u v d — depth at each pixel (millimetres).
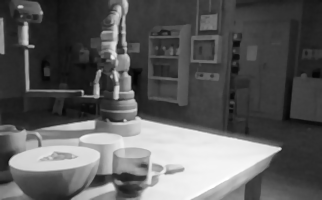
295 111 5950
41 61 6383
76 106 6413
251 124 5676
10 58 5916
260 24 6197
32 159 564
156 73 4834
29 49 6165
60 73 6686
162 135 1125
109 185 671
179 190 656
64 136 1069
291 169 3338
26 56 1118
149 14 4919
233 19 4107
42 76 6318
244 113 6586
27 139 1017
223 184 723
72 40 6301
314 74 5704
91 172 564
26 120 5427
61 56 6604
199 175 745
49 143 978
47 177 515
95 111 5194
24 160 558
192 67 4483
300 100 5873
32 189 523
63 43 6515
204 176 740
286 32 5890
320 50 5995
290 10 6287
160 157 872
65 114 6098
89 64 5617
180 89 4405
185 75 4458
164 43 4771
